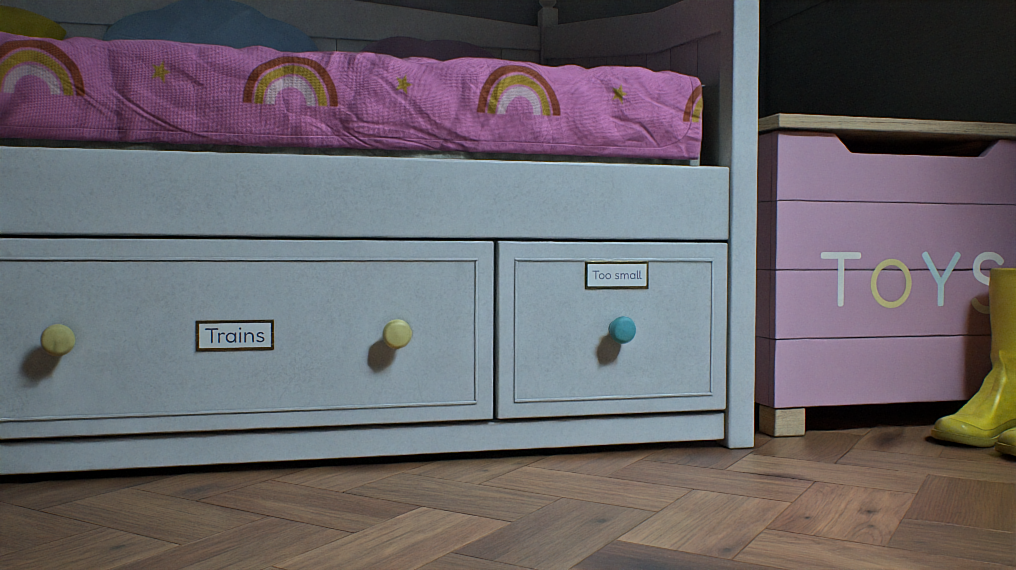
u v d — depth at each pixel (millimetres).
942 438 1345
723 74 1327
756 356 1448
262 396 1161
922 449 1323
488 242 1226
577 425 1273
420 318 1207
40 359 1097
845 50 2079
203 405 1144
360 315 1187
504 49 2190
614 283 1268
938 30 1791
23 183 1088
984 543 891
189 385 1139
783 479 1143
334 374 1182
